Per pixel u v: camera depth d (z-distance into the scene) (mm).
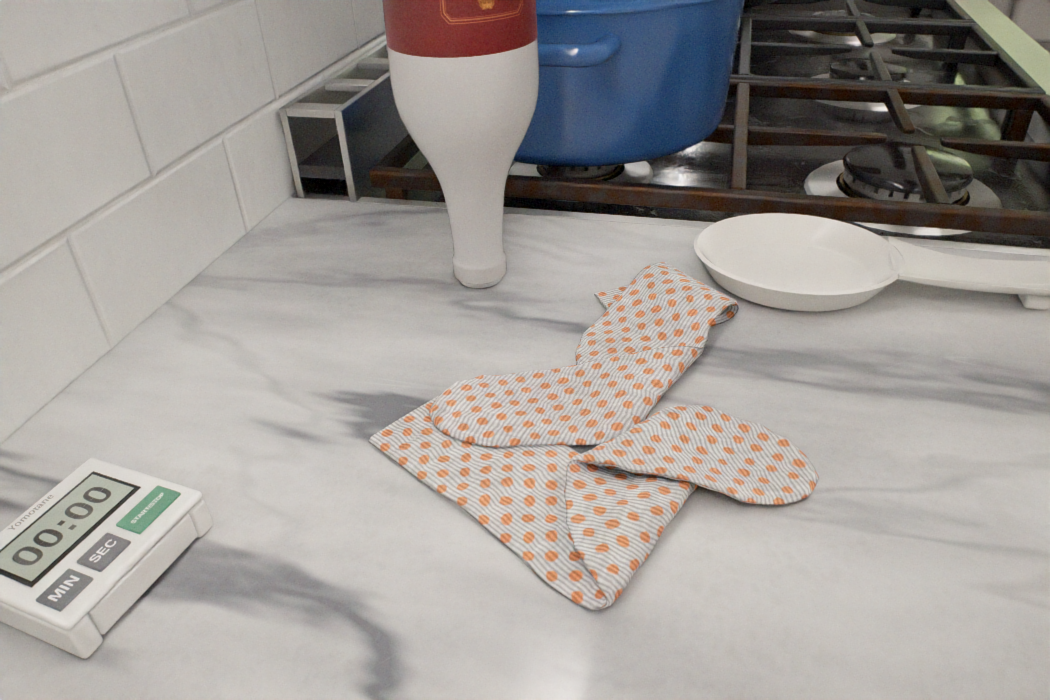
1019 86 764
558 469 349
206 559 318
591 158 584
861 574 301
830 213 539
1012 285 444
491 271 483
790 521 325
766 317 453
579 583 299
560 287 490
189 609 298
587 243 538
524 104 414
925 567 303
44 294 398
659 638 281
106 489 323
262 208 585
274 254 540
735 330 443
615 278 497
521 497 335
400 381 414
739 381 404
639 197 567
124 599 292
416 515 335
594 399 386
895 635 278
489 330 452
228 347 447
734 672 269
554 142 579
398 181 608
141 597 303
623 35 529
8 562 291
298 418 392
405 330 455
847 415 379
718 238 508
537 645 281
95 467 335
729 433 362
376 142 637
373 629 289
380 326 460
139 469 364
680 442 349
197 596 303
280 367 429
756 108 855
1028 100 715
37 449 378
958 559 305
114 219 440
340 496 346
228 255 542
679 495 325
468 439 366
